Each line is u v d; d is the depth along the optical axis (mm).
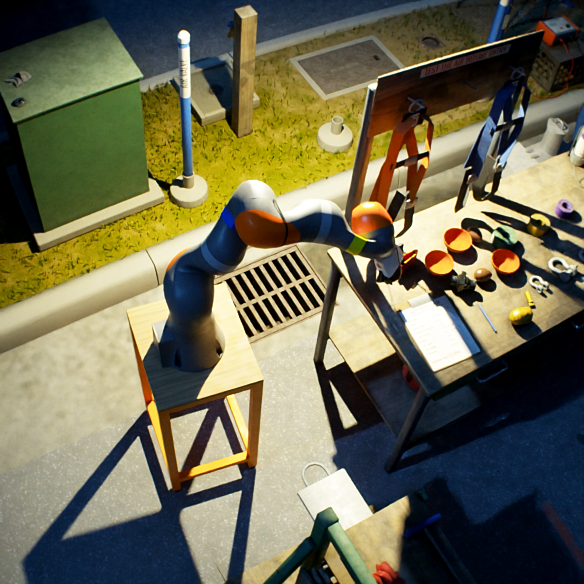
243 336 2986
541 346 3782
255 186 2350
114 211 4082
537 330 3093
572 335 3831
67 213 3958
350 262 3201
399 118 2665
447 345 3020
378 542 2570
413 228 3322
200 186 4211
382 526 2602
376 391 3588
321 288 4174
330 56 4979
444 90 2666
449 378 2947
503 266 3242
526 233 3360
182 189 4184
